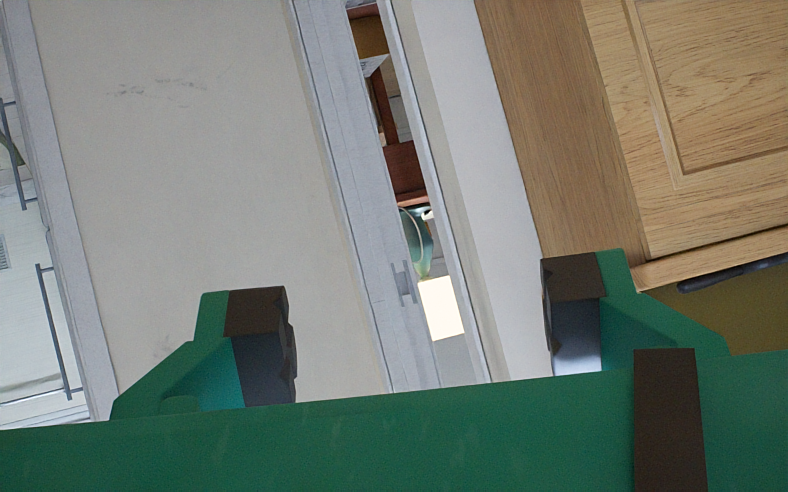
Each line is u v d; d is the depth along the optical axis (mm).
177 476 188
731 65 1683
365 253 3104
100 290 3197
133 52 3270
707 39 1681
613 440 185
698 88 1672
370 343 3249
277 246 3275
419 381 3081
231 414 200
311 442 192
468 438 189
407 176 3523
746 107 1680
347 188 3114
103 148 3234
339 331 3277
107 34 3265
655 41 1670
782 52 1697
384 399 199
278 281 3266
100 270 3202
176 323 3217
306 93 3282
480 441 188
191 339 3218
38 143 3198
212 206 3261
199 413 201
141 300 3210
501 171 2084
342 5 3165
